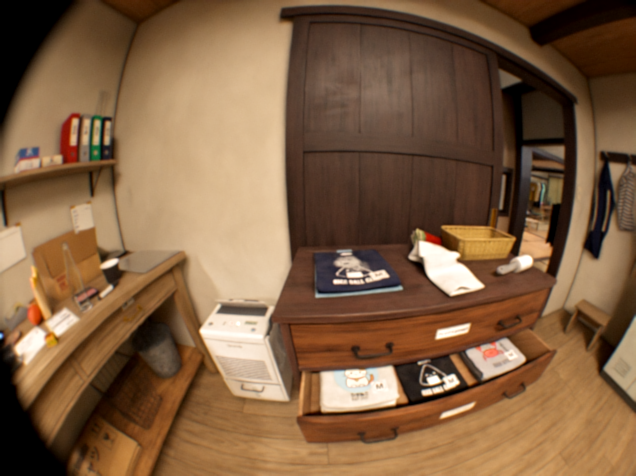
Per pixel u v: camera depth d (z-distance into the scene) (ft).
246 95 2.324
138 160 2.257
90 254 1.349
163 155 2.355
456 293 1.659
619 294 2.574
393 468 1.809
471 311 1.663
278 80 2.322
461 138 2.781
